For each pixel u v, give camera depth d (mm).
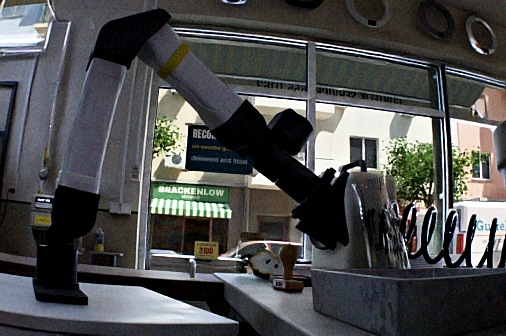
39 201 2757
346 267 978
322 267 1100
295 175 754
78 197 592
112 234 2983
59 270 566
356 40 3622
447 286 279
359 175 1005
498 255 7684
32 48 3089
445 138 3695
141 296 683
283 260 725
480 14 3772
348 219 994
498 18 3743
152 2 3296
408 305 274
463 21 3763
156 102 3340
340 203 751
